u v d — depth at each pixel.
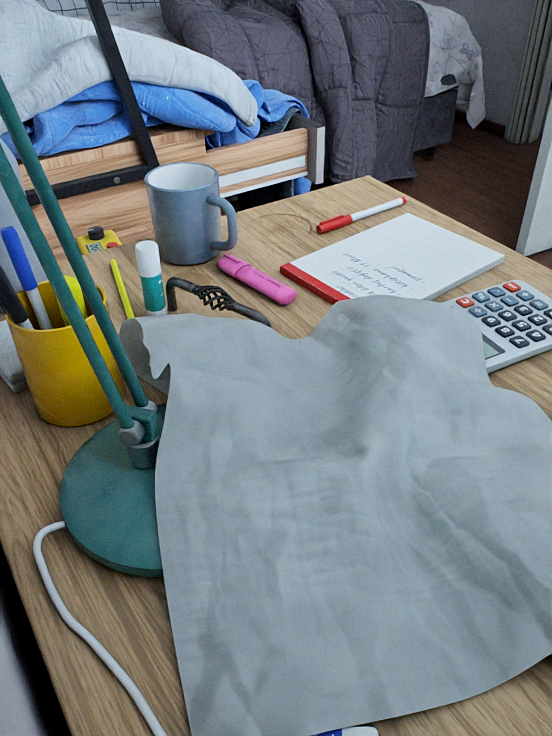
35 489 0.498
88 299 0.414
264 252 0.781
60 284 0.384
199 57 1.060
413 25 2.478
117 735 0.359
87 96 1.020
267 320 0.604
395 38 2.444
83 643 0.401
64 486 0.478
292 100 1.330
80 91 1.005
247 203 1.672
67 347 0.500
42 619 0.414
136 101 1.034
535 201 2.143
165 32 2.396
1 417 0.561
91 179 1.064
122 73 1.000
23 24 1.004
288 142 1.288
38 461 0.520
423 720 0.362
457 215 2.544
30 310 0.545
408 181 2.805
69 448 0.531
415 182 2.796
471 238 0.800
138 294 0.712
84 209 1.103
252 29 2.173
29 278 0.522
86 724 0.364
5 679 0.315
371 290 0.694
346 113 2.306
